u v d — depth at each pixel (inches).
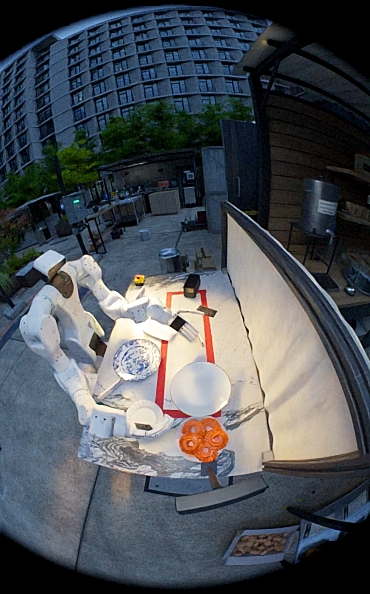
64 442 38.43
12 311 96.34
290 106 17.58
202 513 20.69
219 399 25.19
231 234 43.50
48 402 50.37
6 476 18.40
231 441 19.72
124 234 193.26
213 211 143.88
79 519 15.47
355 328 37.22
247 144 46.69
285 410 16.29
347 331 7.83
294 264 14.49
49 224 296.45
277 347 20.80
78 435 41.26
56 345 22.90
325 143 21.46
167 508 22.91
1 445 29.33
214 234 154.68
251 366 29.28
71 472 29.93
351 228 35.17
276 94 16.22
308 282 12.25
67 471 29.90
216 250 127.82
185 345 35.43
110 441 21.24
